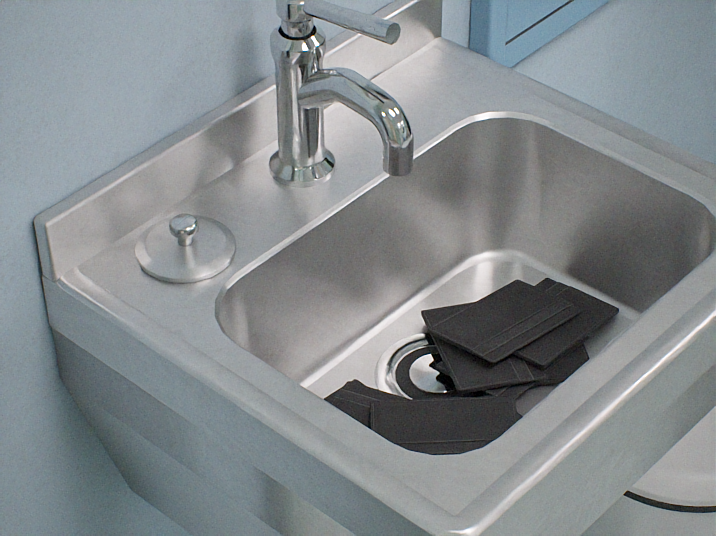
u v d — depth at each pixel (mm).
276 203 1203
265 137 1247
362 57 1295
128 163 1160
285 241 1173
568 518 1071
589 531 1783
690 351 1099
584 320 1273
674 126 1806
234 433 1073
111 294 1130
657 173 1228
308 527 1072
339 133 1266
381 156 1244
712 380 1160
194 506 1220
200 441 1114
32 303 1157
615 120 1274
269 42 1228
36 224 1117
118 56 1116
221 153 1216
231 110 1207
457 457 1017
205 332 1101
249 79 1229
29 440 1219
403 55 1336
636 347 1088
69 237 1132
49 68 1073
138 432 1169
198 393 1079
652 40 1682
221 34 1184
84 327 1142
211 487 1138
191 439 1121
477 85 1313
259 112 1229
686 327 1100
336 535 1053
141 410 1150
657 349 1084
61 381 1217
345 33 1282
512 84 1313
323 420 1041
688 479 1681
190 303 1123
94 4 1078
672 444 1155
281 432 1034
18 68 1053
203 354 1085
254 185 1219
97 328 1130
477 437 1172
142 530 1378
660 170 1230
